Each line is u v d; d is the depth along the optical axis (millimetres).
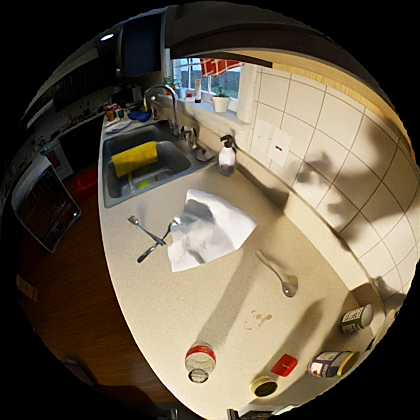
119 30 380
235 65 273
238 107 505
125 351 794
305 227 472
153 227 498
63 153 1792
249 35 72
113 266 405
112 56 1235
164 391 582
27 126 767
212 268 420
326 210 388
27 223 797
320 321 301
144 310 336
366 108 148
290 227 506
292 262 427
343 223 344
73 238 1420
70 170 2070
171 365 246
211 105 664
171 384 205
